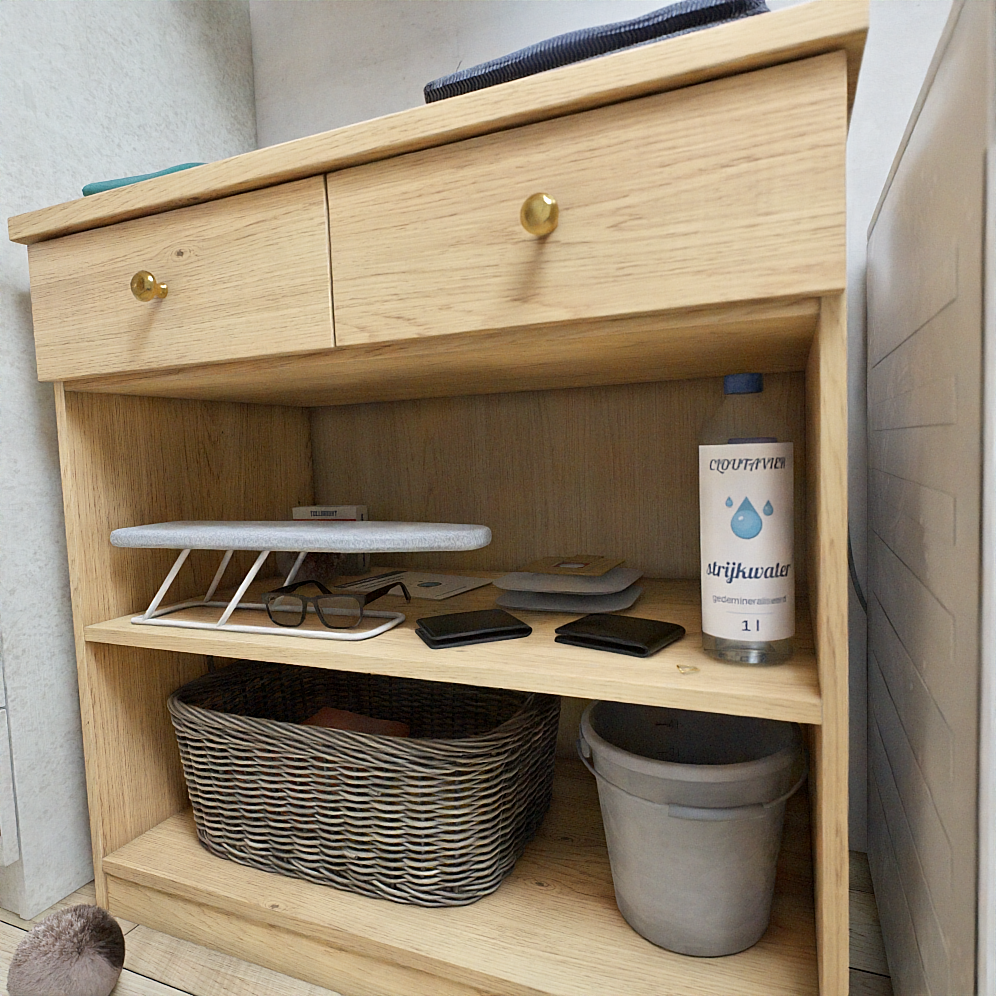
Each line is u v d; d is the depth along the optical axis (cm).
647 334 56.5
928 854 50.1
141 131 102.7
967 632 38.6
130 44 101.1
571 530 106.5
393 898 75.5
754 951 66.6
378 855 76.0
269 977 75.7
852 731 93.7
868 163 87.7
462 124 55.8
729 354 71.5
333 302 64.2
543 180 54.7
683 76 49.2
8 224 79.1
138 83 102.3
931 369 47.7
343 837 77.2
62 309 78.3
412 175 59.3
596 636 66.6
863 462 90.6
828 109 46.5
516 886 77.9
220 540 77.6
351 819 75.9
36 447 88.0
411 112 57.6
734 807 60.7
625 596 86.0
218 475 104.6
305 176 64.2
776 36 46.3
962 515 39.5
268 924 76.4
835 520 50.1
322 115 119.7
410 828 73.6
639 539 102.3
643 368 81.7
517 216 55.8
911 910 57.5
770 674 58.0
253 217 66.5
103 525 87.0
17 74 86.2
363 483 121.1
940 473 45.1
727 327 54.5
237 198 67.1
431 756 71.6
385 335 61.7
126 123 100.4
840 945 52.3
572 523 106.3
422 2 110.5
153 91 104.7
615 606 81.0
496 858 76.2
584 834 87.8
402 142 58.2
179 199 68.8
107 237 74.6
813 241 47.5
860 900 84.6
